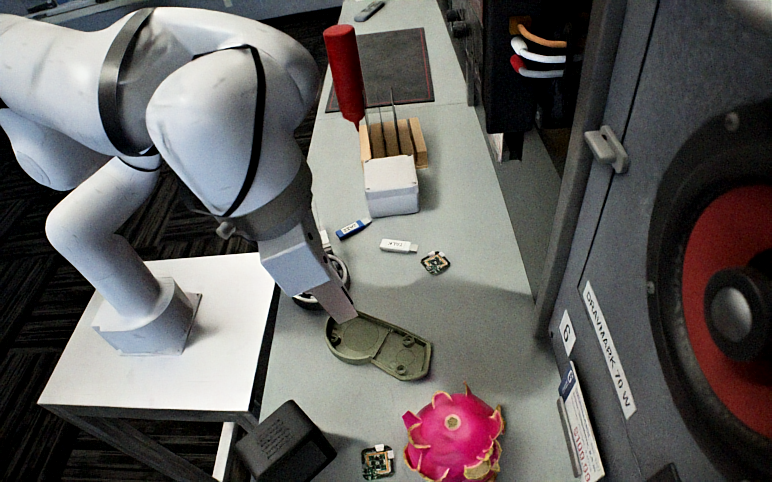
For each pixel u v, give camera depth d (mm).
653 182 223
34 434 1415
